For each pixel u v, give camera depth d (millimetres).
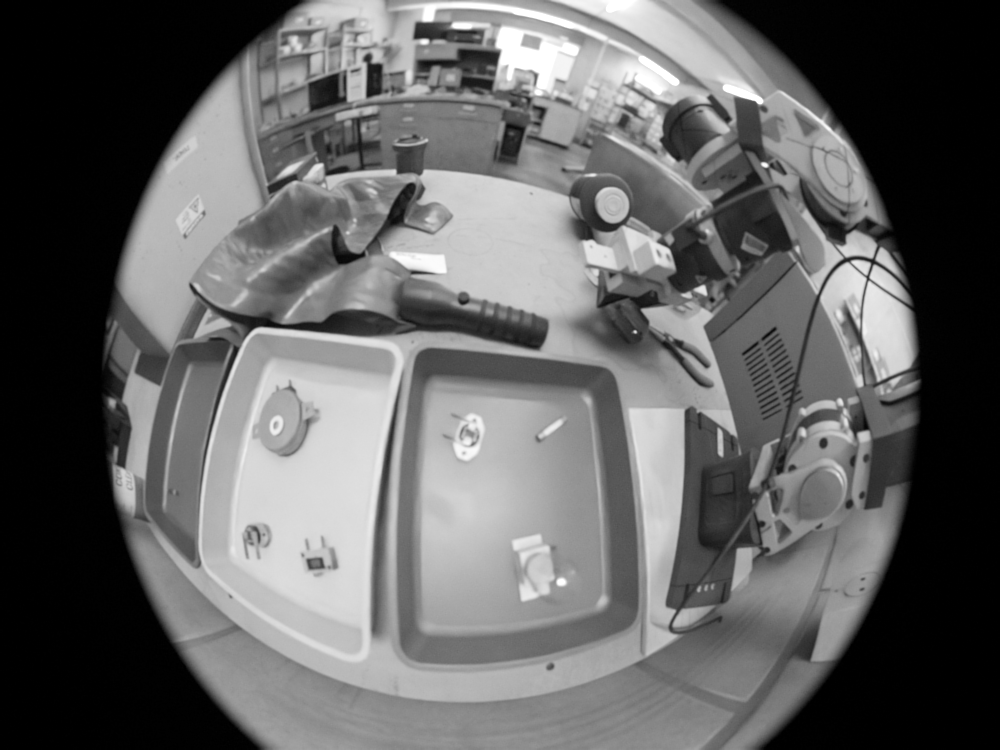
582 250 172
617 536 164
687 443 220
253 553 96
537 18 1412
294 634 65
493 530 162
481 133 1113
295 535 118
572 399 220
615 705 82
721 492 166
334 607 107
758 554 248
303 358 165
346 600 112
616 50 1863
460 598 136
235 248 110
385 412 141
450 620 127
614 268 178
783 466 111
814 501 66
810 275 1294
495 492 173
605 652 133
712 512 168
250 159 136
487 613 135
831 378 123
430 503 159
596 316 279
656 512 187
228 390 108
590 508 183
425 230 273
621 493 171
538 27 1633
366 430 167
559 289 282
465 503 165
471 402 197
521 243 306
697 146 92
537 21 1512
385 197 227
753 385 286
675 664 105
